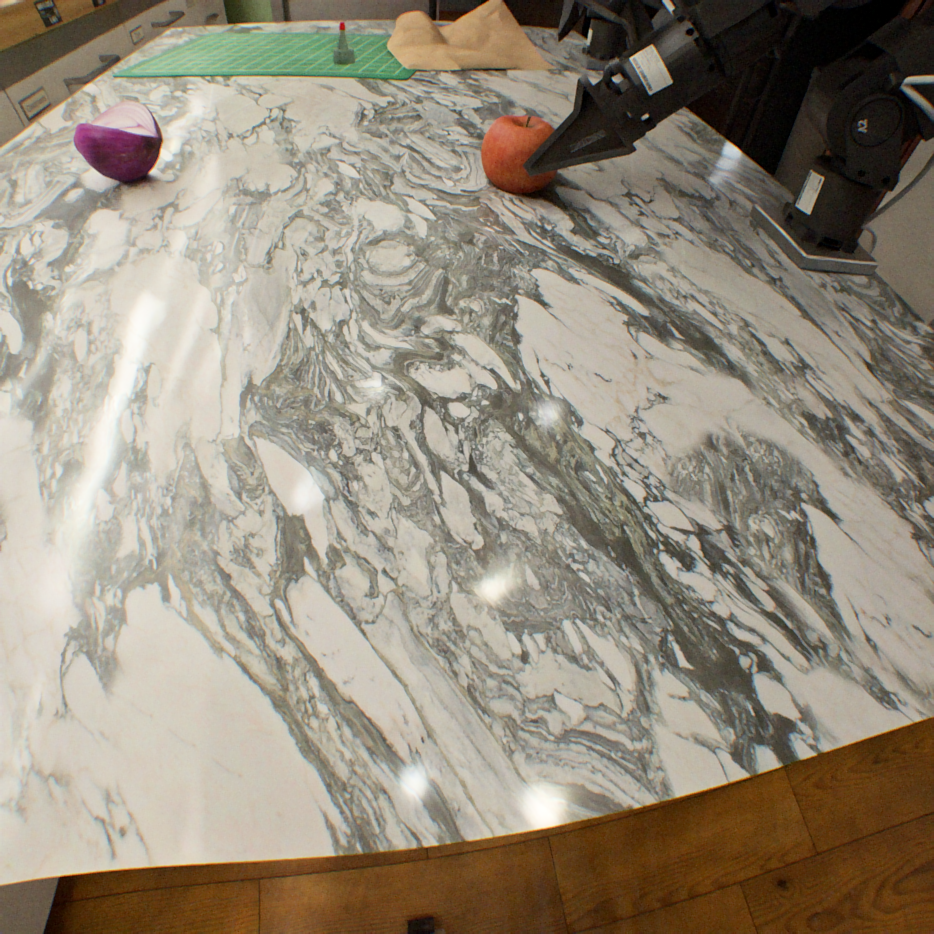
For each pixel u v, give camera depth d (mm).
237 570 192
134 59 684
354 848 138
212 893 606
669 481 233
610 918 620
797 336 314
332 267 319
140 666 165
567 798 151
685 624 191
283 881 625
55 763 142
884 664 181
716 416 261
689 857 672
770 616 194
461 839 142
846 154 310
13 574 180
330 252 330
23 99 586
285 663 172
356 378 260
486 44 715
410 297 304
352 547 203
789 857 670
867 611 196
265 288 302
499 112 535
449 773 154
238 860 132
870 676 178
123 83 597
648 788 153
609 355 284
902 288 1223
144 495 209
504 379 266
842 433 261
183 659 169
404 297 303
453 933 602
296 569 195
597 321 302
